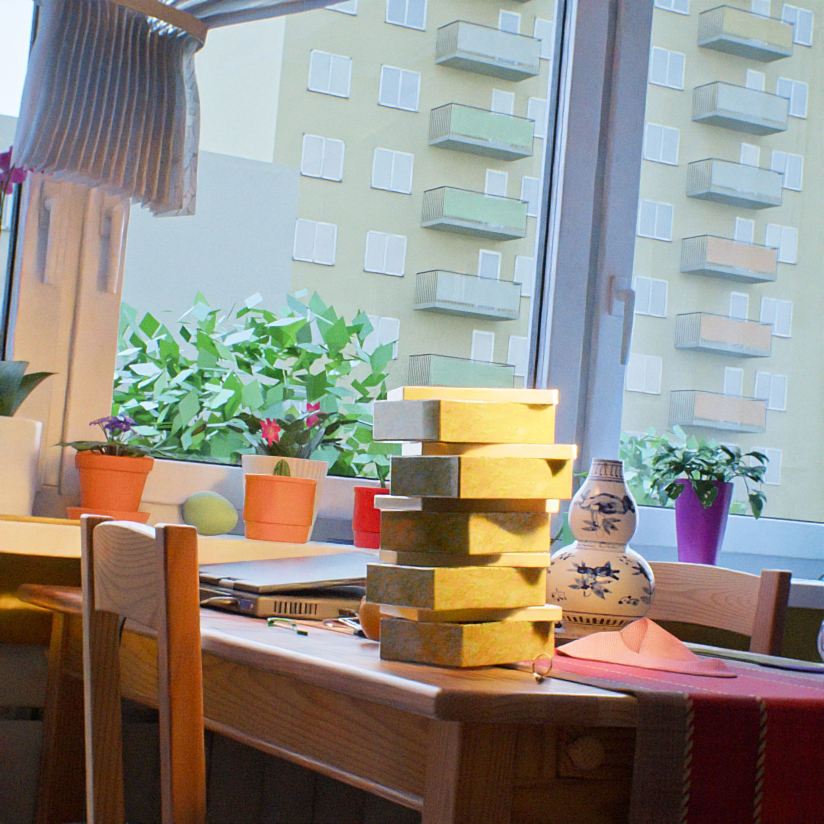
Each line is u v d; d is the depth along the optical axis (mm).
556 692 1376
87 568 1753
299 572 2146
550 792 1413
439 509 1548
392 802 2640
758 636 2357
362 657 1568
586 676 1544
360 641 1779
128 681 2087
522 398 1553
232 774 2524
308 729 1632
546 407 1572
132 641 2089
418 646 1539
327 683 1493
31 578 2516
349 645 1708
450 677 1433
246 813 2533
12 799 2379
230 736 1784
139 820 2460
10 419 2477
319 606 2036
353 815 2610
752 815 1439
